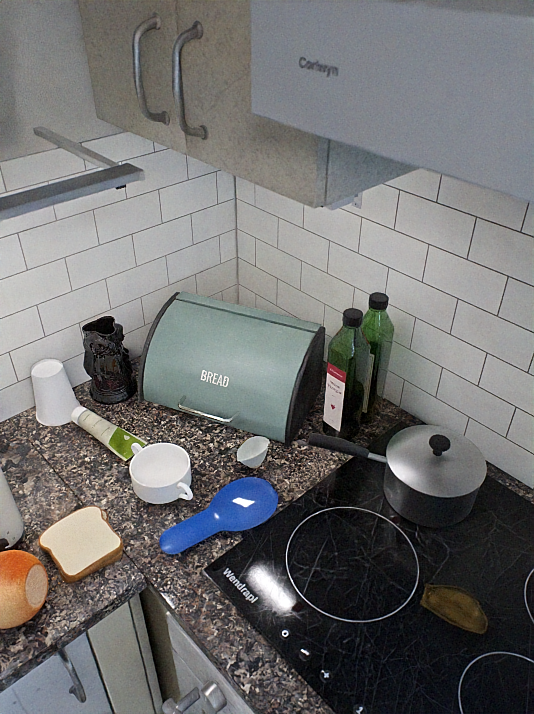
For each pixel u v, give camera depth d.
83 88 1.048
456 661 0.843
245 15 0.706
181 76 0.843
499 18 0.396
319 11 0.497
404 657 0.847
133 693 1.178
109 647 1.047
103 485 1.101
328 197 0.759
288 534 1.010
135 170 0.862
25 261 1.111
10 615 0.833
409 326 1.156
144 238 1.269
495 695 0.807
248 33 0.714
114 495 1.083
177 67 0.774
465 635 0.873
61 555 0.954
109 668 1.078
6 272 1.096
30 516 1.046
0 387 1.195
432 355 1.143
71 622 0.893
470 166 0.454
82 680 1.037
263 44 0.557
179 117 0.812
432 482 0.978
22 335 1.176
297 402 1.152
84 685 1.048
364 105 0.502
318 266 1.278
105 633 1.020
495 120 0.425
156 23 0.825
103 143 1.111
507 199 0.905
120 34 0.906
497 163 0.437
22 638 0.874
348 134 0.526
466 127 0.443
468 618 0.892
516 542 0.998
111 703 1.143
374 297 1.086
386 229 1.101
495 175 0.442
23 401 1.247
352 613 0.899
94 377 1.249
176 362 1.221
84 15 0.957
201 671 0.928
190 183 1.286
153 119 0.889
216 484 1.104
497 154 0.434
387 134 0.497
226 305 1.271
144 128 0.962
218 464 1.142
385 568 0.959
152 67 0.881
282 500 1.075
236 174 0.838
